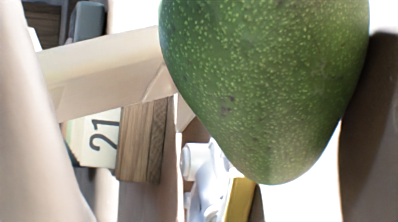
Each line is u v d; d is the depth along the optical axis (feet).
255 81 0.875
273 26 0.850
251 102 0.890
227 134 0.939
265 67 0.866
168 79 1.733
